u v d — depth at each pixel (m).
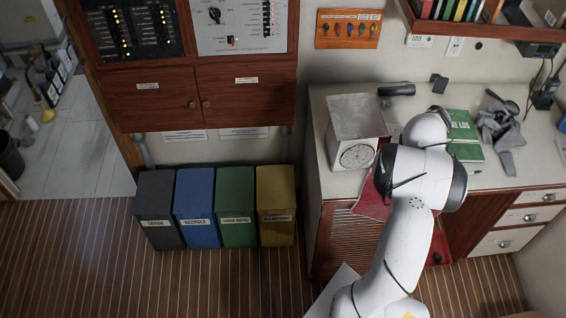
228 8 1.199
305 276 1.953
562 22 1.184
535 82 1.665
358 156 1.305
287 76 1.422
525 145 1.452
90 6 1.138
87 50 1.272
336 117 1.247
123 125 1.557
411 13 1.148
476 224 1.743
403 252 0.716
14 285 1.858
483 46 1.496
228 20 1.234
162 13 1.190
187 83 1.413
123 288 1.887
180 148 1.893
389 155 0.762
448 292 1.900
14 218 2.088
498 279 1.933
